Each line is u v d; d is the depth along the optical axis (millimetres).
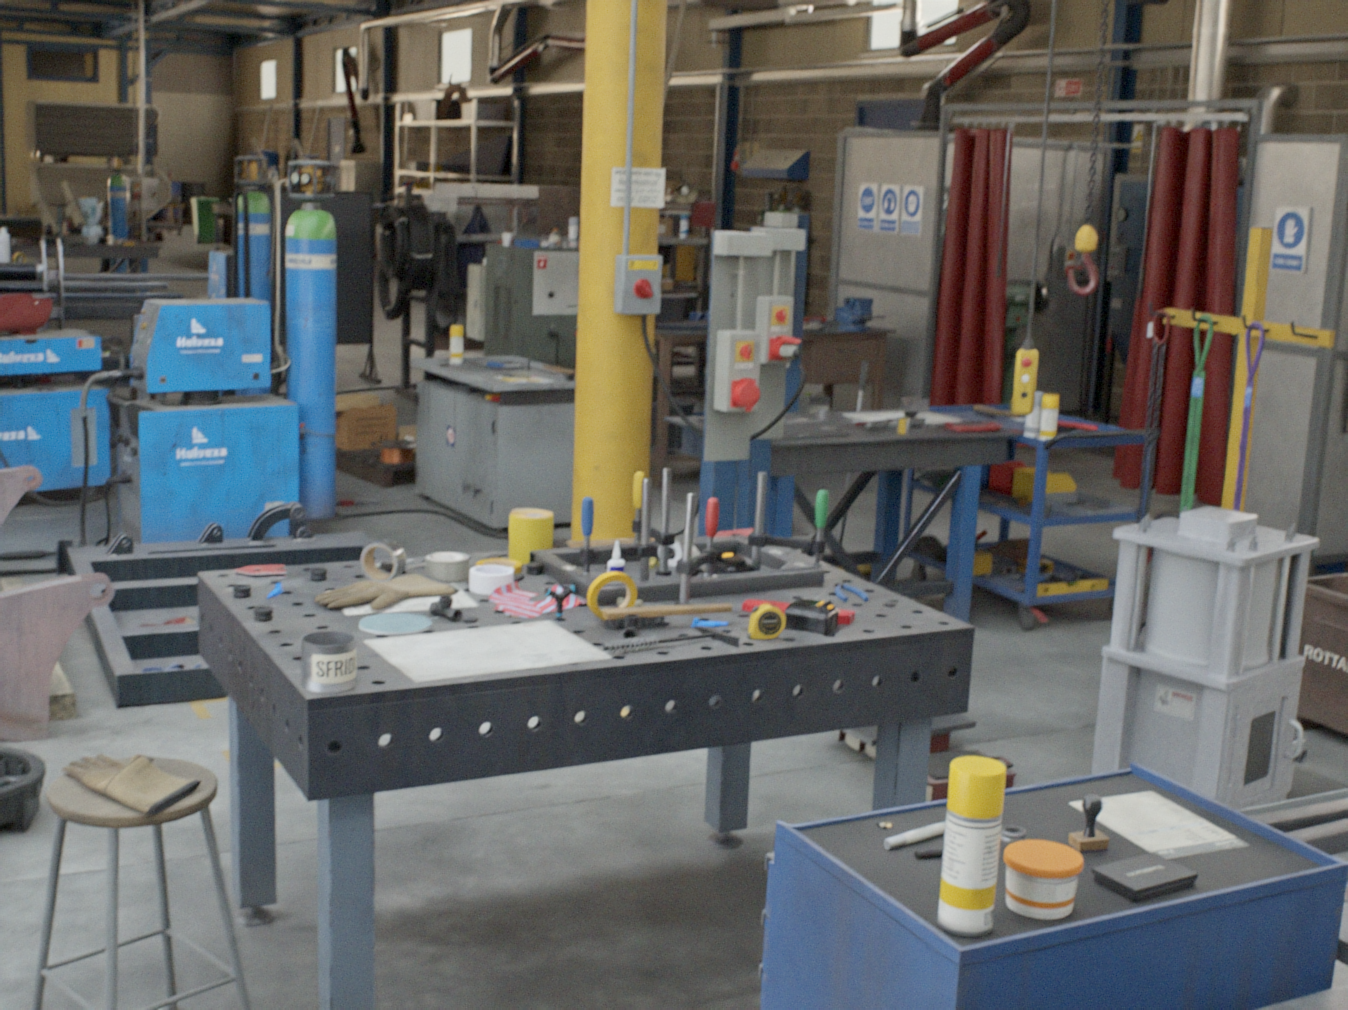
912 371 10436
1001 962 1917
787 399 8417
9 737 5131
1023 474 7296
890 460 6557
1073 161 11900
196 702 5588
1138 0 5284
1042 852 2037
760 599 3870
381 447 9352
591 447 5901
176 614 6580
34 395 8344
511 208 12310
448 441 8640
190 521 7519
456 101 25710
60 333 8612
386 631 3464
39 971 3265
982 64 14089
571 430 8362
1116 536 4821
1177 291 8126
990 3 13906
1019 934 1964
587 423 5897
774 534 6383
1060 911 2005
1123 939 2001
